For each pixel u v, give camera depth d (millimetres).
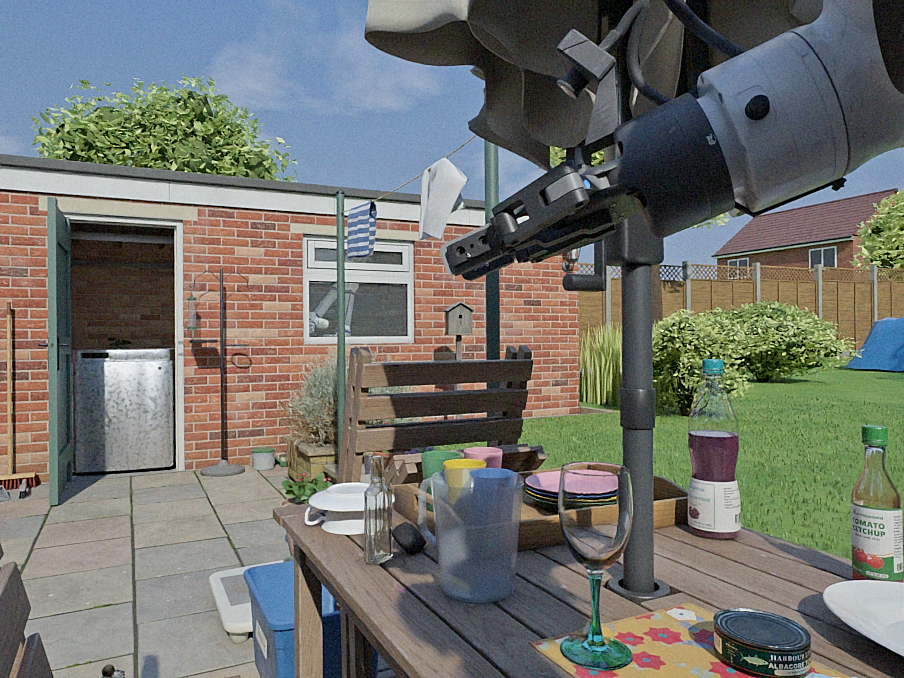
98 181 4732
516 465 1452
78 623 2333
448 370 1447
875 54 297
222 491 4335
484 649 658
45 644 2178
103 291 7339
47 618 2381
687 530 1054
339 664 1734
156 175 4868
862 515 812
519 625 712
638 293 804
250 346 5226
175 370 5058
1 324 4489
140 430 4925
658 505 1065
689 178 351
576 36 390
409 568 892
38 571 2864
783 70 328
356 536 1039
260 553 3075
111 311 7373
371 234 2854
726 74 344
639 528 804
